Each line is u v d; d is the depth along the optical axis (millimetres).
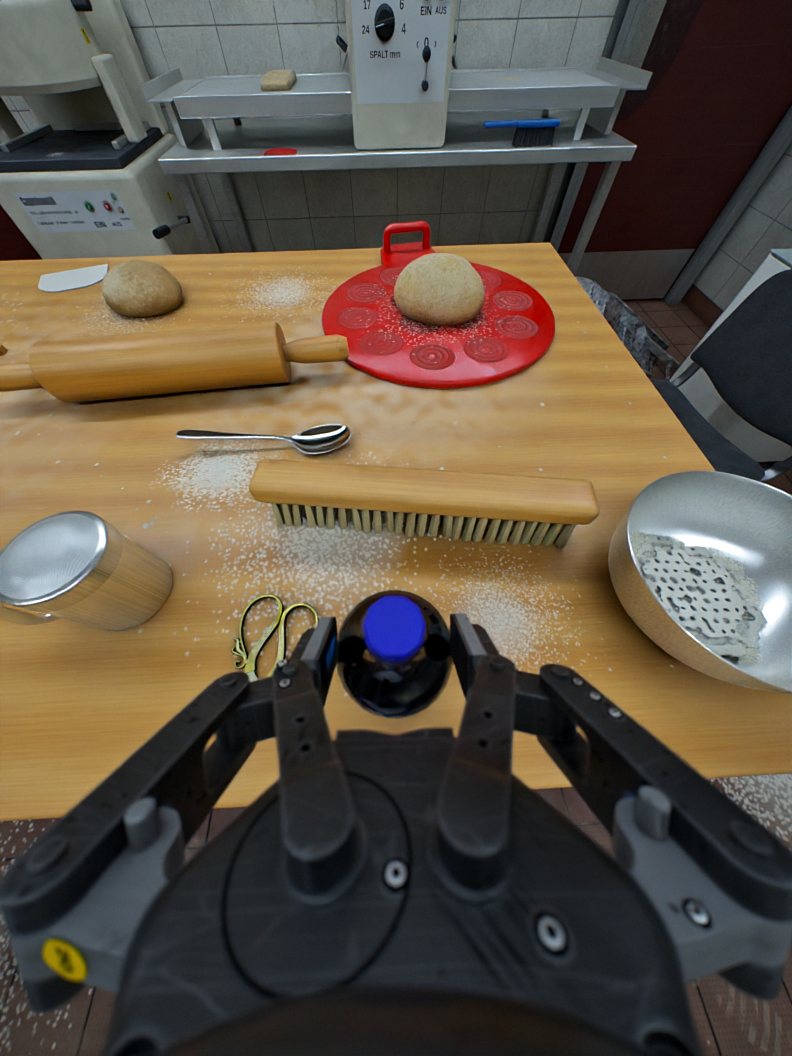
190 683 260
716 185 1785
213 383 416
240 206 1779
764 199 1787
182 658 269
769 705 248
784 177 1696
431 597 294
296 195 1752
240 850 58
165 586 291
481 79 1260
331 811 56
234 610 289
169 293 534
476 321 507
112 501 352
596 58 1424
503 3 1302
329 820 55
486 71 1370
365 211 1822
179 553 319
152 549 322
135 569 258
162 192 1405
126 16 1287
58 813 220
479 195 1787
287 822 55
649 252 2038
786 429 878
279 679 104
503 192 1782
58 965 53
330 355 424
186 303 568
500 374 441
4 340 515
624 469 367
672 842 63
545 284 590
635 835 64
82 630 282
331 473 280
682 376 1110
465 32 1354
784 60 1441
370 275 589
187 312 553
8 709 252
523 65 1430
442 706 250
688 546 300
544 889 51
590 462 373
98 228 1353
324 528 332
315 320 535
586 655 267
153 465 378
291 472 281
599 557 312
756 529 280
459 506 267
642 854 61
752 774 227
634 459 375
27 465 380
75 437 402
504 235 1945
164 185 1421
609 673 260
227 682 101
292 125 1439
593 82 1198
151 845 65
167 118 1508
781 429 888
